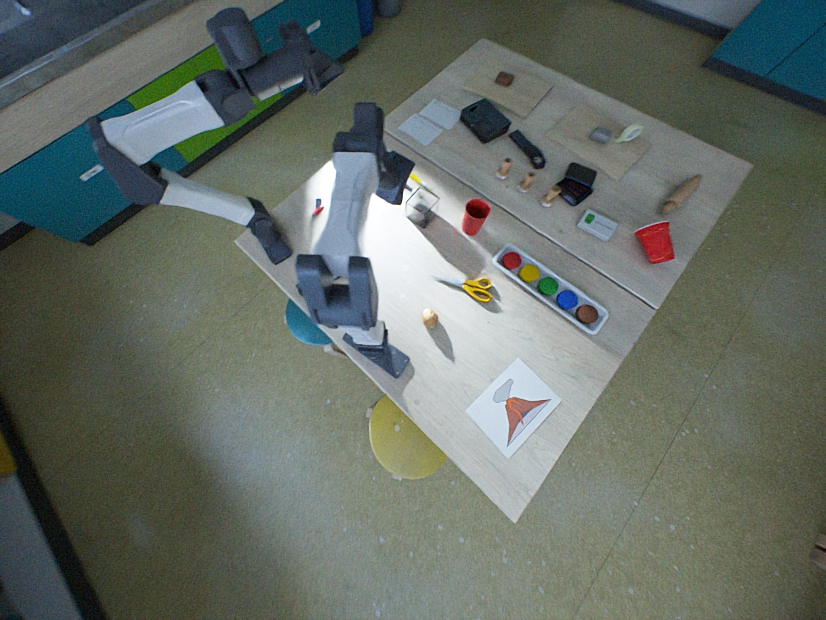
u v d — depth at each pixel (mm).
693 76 1842
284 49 493
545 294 751
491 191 886
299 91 1934
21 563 1008
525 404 669
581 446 1151
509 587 1011
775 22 1541
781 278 1351
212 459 1200
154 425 1259
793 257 1384
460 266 802
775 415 1155
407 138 980
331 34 1790
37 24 1184
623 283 762
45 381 1352
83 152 1294
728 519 1047
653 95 1801
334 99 1932
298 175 1716
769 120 1686
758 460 1105
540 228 832
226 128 1687
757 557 1006
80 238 1499
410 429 888
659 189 859
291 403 1263
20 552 1020
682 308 1324
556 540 1050
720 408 1174
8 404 1322
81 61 1115
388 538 1077
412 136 979
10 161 1151
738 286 1348
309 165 1739
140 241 1605
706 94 1782
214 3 1297
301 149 1788
